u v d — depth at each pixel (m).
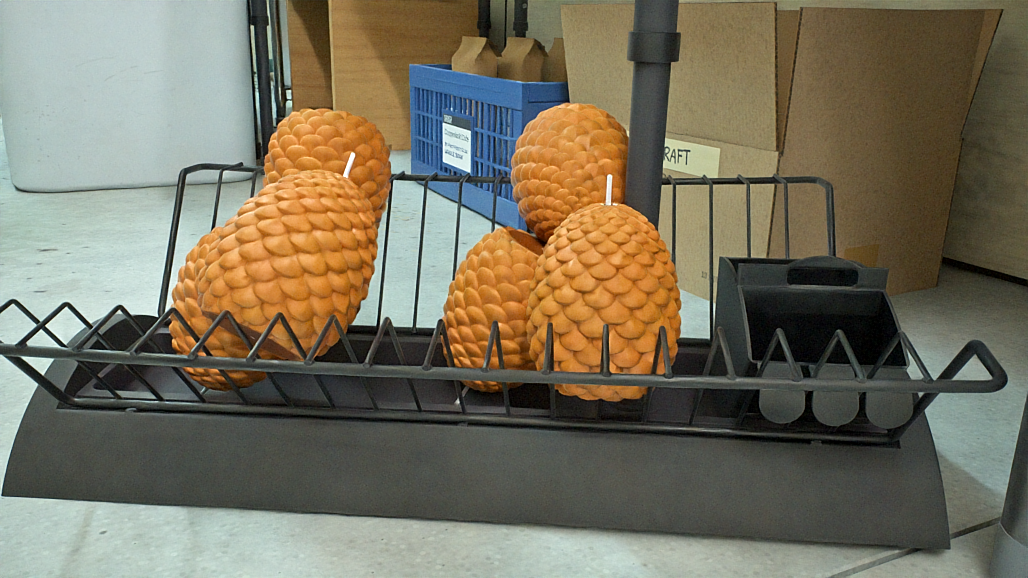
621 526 0.454
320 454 0.475
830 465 0.455
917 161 0.837
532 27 1.755
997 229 0.920
